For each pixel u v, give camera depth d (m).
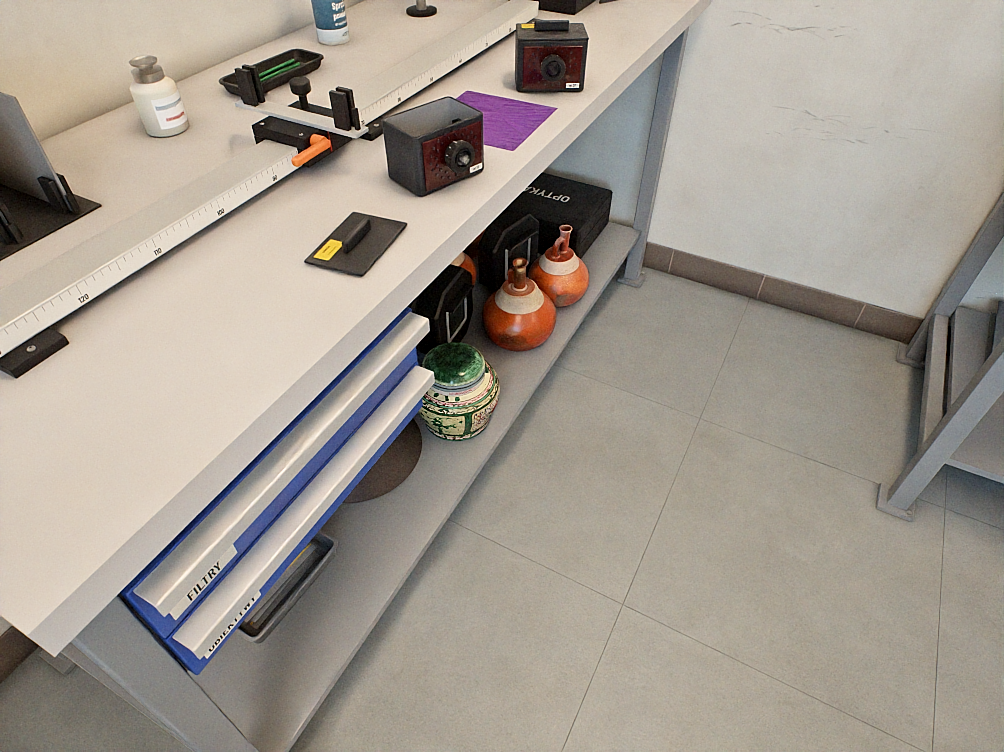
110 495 0.538
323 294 0.730
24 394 0.620
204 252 0.789
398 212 0.854
